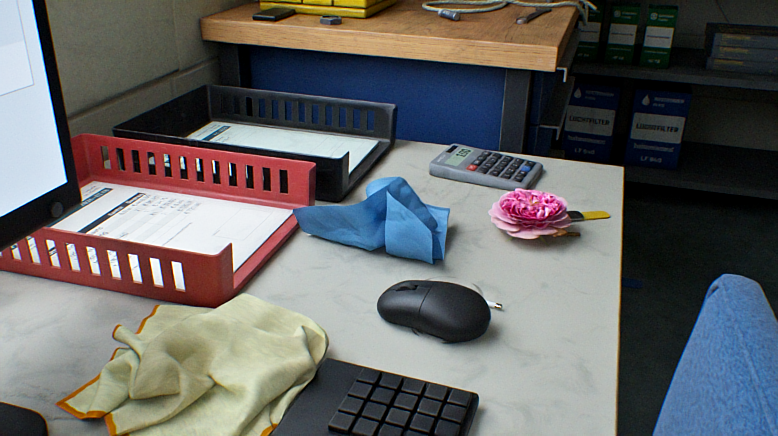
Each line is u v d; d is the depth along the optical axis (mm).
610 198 954
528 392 587
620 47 2597
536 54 1084
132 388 557
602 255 807
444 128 1245
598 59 2694
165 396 566
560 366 620
